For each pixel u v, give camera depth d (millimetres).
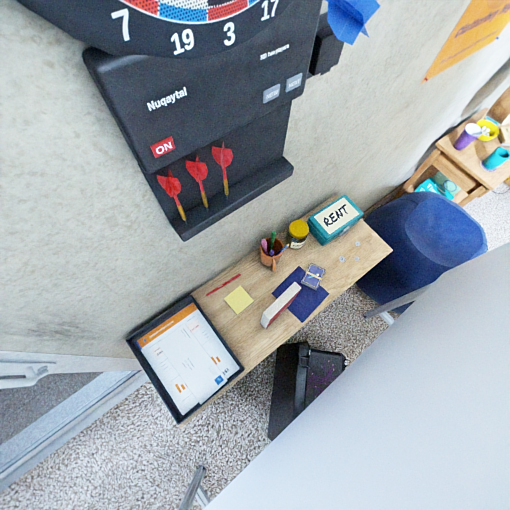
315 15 339
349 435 512
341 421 590
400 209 1507
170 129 332
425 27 587
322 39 393
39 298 464
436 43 677
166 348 859
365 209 1940
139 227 489
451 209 1517
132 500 1348
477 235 1466
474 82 1189
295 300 955
